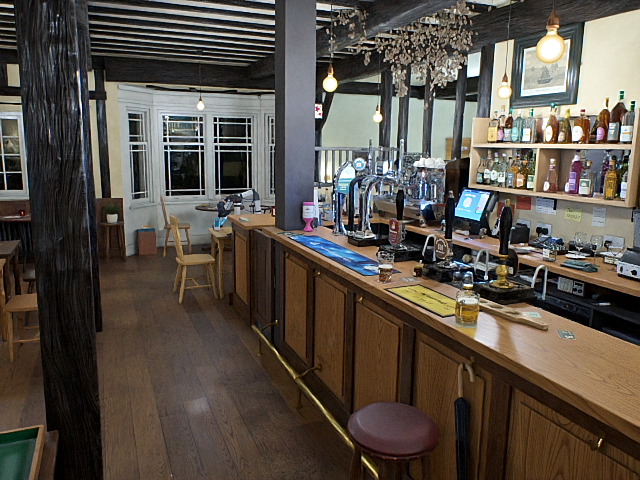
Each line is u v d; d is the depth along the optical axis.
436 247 2.760
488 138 4.377
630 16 3.401
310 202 4.146
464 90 5.055
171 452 2.954
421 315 2.192
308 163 4.138
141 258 7.821
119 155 7.661
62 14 1.690
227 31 5.601
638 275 2.981
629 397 1.463
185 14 4.988
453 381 2.150
